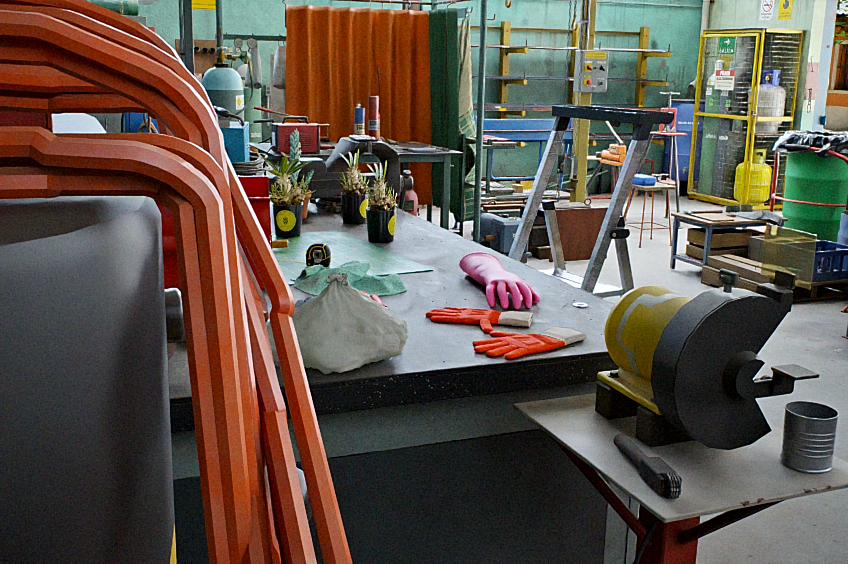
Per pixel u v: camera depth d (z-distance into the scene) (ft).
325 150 20.974
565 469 6.179
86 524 0.855
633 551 6.544
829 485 4.330
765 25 32.910
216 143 1.067
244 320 1.052
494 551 6.111
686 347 4.282
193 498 5.256
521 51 31.610
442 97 23.452
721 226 21.298
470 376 5.258
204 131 1.064
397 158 10.823
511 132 26.193
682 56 35.839
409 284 7.140
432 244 8.721
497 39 32.855
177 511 5.238
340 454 5.538
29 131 0.869
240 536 0.942
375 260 7.917
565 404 5.288
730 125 32.523
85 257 0.823
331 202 10.516
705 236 21.286
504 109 31.783
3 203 0.888
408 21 23.631
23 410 0.777
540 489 6.139
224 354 0.926
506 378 5.349
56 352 0.800
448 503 5.897
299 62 22.942
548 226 12.175
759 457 4.625
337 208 10.445
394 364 5.249
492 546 6.097
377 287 6.881
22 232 0.782
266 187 7.458
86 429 0.841
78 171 0.908
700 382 4.356
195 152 0.933
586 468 5.321
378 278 6.898
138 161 0.886
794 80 31.798
